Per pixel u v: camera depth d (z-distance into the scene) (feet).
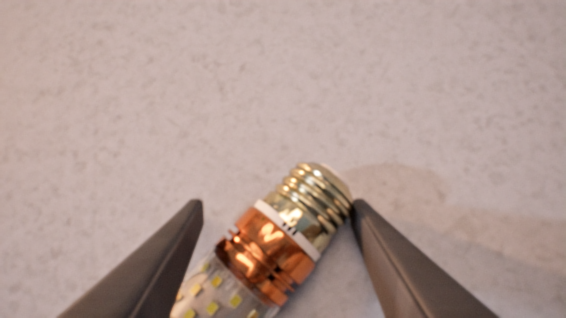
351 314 0.487
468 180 0.523
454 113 0.552
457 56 0.577
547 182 0.512
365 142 0.551
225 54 0.615
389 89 0.572
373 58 0.589
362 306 0.489
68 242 0.548
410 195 0.524
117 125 0.595
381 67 0.583
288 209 0.442
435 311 0.259
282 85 0.590
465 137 0.540
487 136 0.538
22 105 0.621
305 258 0.436
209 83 0.602
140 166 0.572
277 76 0.595
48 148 0.595
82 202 0.564
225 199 0.546
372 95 0.571
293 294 0.500
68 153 0.589
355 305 0.490
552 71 0.557
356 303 0.490
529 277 0.481
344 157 0.548
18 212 0.568
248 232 0.437
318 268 0.507
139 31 0.643
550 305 0.470
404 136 0.549
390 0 0.616
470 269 0.490
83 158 0.584
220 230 0.533
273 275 0.424
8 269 0.545
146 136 0.585
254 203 0.540
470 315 0.254
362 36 0.602
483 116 0.547
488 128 0.541
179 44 0.628
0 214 0.570
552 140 0.528
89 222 0.554
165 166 0.568
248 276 0.419
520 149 0.528
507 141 0.533
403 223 0.514
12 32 0.666
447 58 0.578
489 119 0.545
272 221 0.437
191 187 0.555
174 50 0.626
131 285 0.292
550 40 0.571
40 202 0.570
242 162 0.559
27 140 0.602
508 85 0.557
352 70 0.586
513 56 0.569
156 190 0.559
